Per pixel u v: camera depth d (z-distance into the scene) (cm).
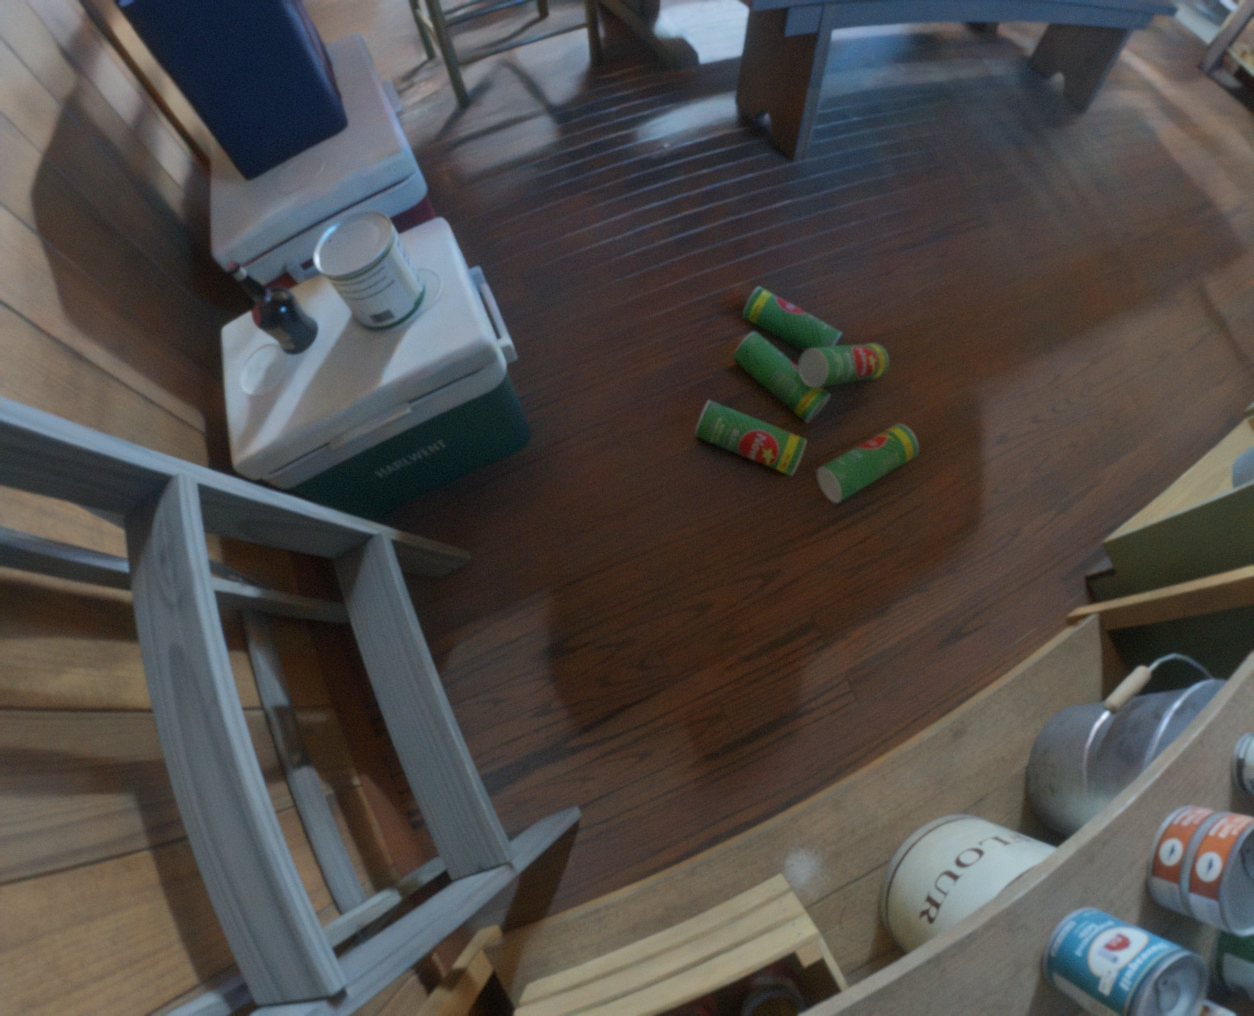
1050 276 105.6
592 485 94.1
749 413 96.9
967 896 49.0
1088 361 99.2
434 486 93.0
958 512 90.9
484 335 64.4
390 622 59.4
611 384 99.2
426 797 54.5
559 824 69.8
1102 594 83.4
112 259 54.4
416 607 89.2
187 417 65.4
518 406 85.6
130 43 60.5
